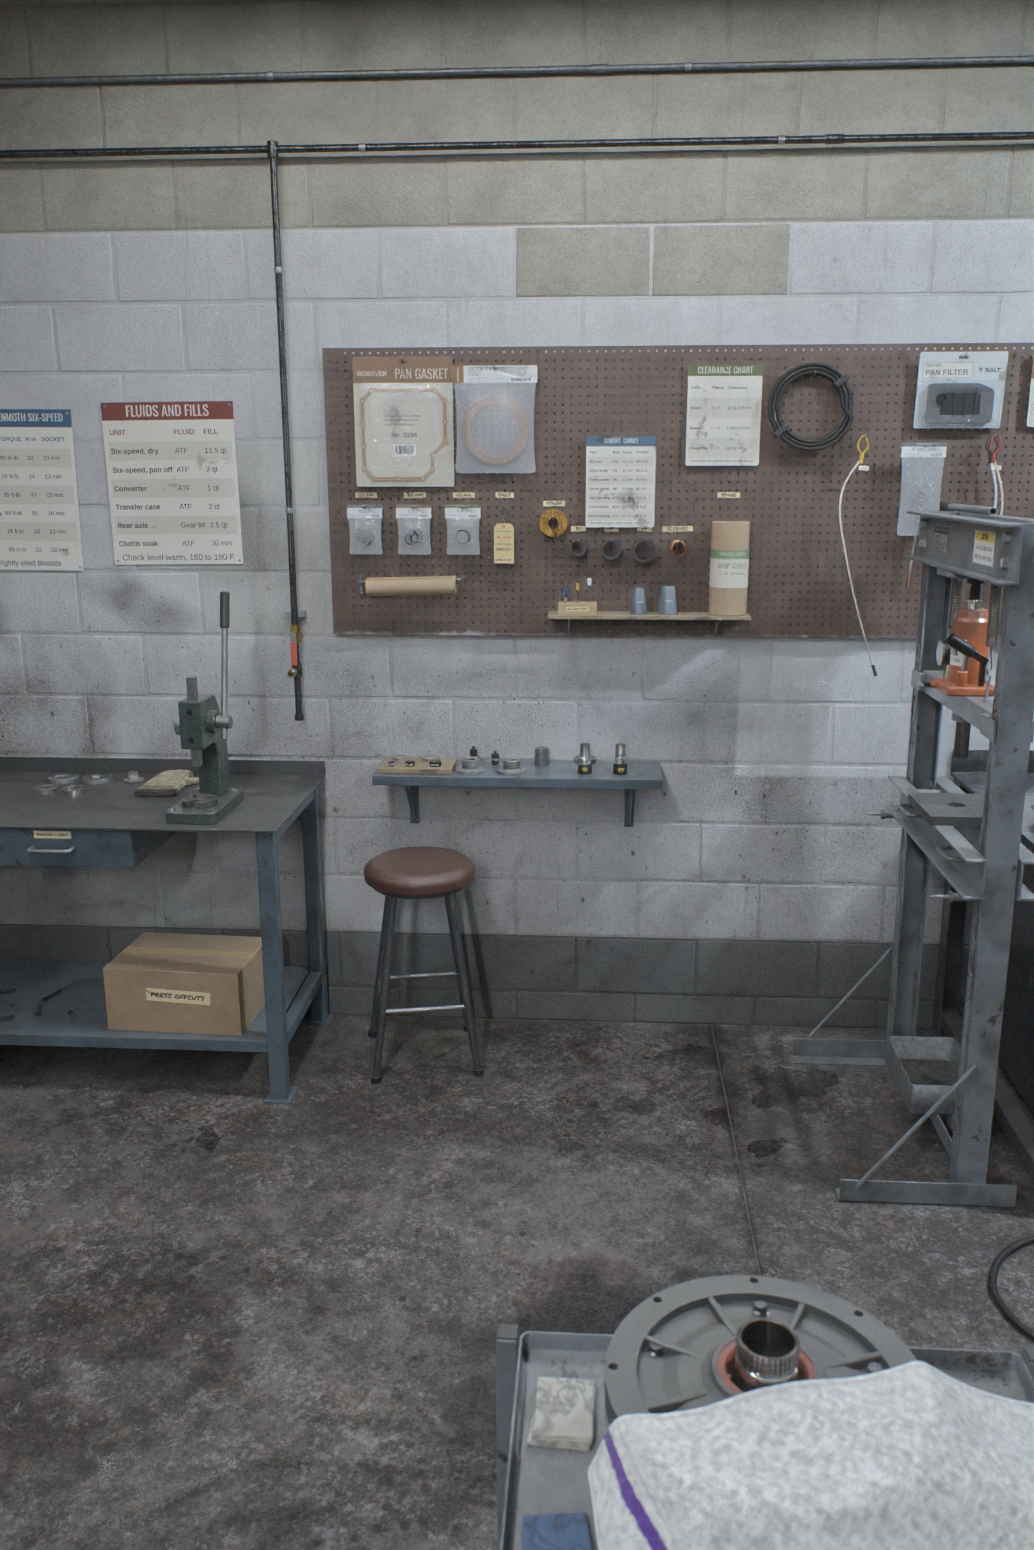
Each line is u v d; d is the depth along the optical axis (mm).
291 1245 2989
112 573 3935
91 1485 2284
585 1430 1267
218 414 3788
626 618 3702
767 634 3818
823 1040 3922
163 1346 2645
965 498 3682
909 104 3464
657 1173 3292
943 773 3921
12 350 3784
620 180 3559
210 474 3834
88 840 3501
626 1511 1083
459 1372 2568
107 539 3909
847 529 3726
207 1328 2701
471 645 3917
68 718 4062
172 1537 2172
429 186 3596
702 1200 3170
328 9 3498
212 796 3585
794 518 3728
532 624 3857
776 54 3455
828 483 3697
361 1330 2694
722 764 3962
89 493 3876
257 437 3802
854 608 3782
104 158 3636
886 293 3590
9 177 3662
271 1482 2290
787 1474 1061
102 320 3746
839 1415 1126
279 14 3510
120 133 3613
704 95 3491
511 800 4033
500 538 3753
